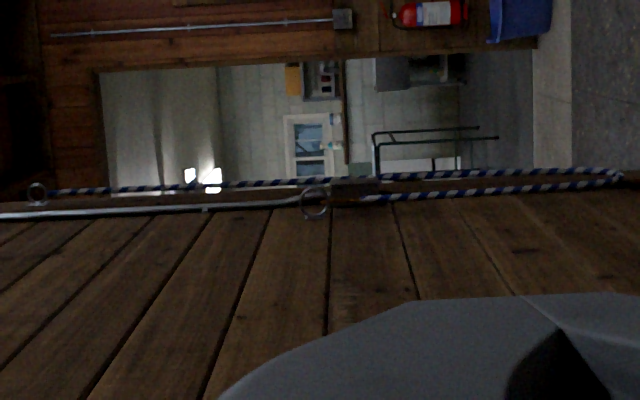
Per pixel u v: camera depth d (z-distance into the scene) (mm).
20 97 5720
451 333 91
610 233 1692
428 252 1630
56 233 1986
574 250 1583
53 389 1074
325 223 1920
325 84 13115
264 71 13096
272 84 13128
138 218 2101
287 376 76
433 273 1489
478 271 1485
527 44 5637
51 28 5677
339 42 5663
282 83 13123
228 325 1290
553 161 5365
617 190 2107
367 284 1448
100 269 1654
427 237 1746
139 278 1558
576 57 4716
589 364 89
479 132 8244
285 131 13236
